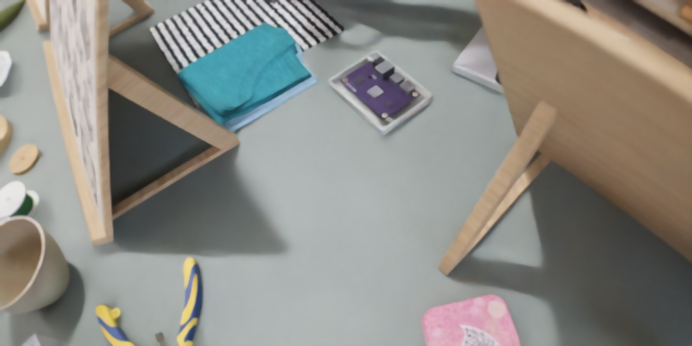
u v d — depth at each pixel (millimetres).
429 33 544
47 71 587
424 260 374
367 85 484
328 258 383
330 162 443
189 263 379
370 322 348
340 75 502
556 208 389
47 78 578
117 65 310
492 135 443
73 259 405
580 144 261
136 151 477
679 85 109
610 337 319
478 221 305
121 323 364
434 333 330
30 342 314
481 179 415
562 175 408
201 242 404
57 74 543
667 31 1546
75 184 429
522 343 326
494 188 281
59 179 466
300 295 366
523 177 404
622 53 118
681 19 1413
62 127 475
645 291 336
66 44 410
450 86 488
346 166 438
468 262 369
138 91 339
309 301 363
